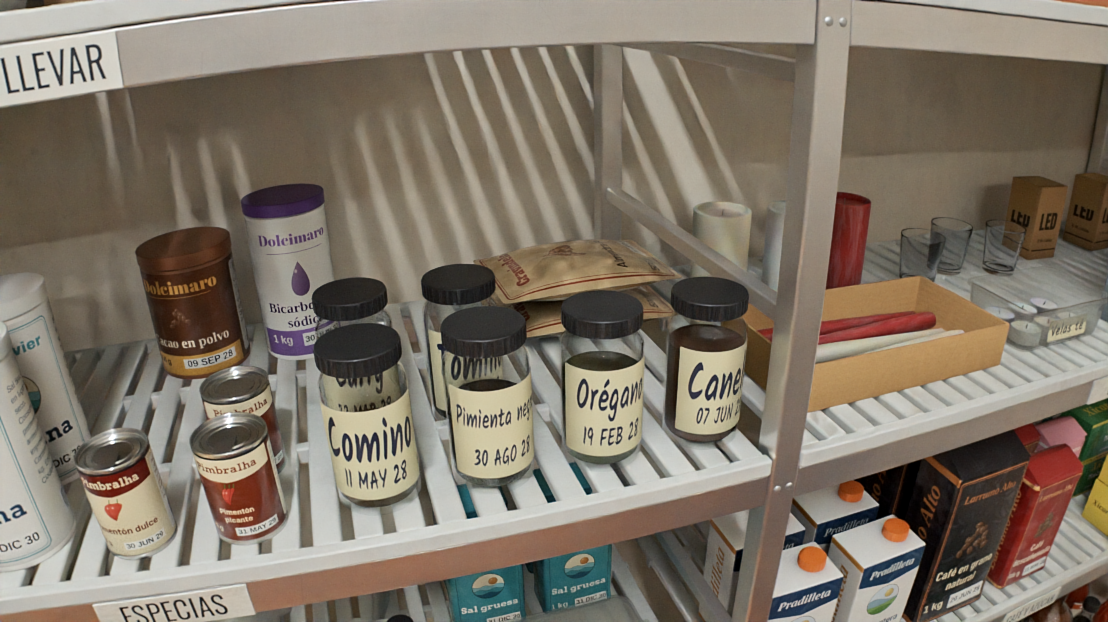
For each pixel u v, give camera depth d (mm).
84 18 336
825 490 895
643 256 849
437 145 868
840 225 900
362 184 859
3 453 449
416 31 398
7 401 450
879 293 840
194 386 738
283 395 722
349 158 842
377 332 538
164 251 709
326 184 846
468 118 866
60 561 490
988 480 792
